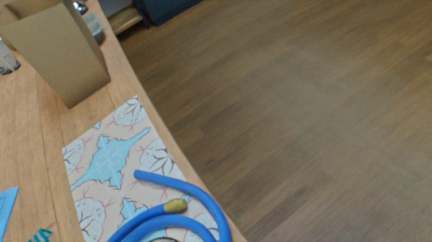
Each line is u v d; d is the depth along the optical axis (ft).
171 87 6.754
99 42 2.720
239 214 4.729
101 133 1.874
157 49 7.866
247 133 5.788
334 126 5.842
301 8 8.623
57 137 1.868
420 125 5.804
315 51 7.303
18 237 1.352
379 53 7.160
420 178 5.112
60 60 1.890
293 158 5.408
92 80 2.134
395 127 5.790
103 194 1.553
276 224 4.632
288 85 6.593
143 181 1.621
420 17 8.058
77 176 1.632
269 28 8.057
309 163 5.337
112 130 1.890
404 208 4.788
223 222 1.417
